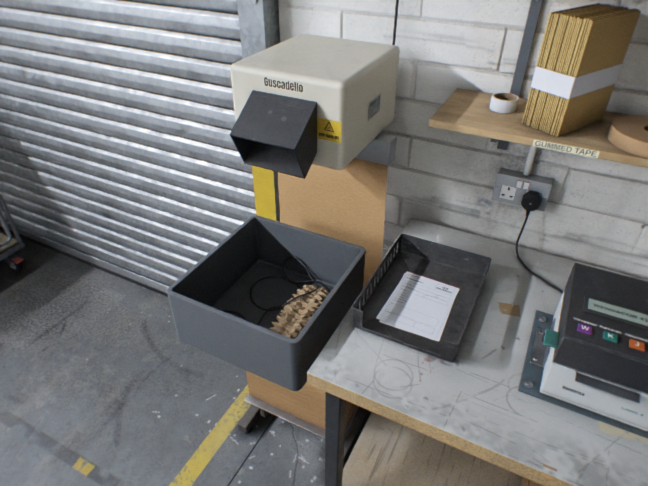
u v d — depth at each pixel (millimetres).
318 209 1552
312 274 1499
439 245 1349
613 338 908
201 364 2162
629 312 963
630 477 881
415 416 982
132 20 1668
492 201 1469
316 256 1450
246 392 2041
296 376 1143
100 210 2380
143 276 2523
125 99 1887
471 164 1438
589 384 928
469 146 1412
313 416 1700
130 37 1710
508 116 1162
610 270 1357
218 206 1965
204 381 2087
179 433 1889
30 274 2662
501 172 1376
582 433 952
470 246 1447
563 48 990
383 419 1690
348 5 1360
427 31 1299
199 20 1542
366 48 1238
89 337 2290
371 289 1254
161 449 1835
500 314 1216
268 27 1439
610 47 1008
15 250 2609
